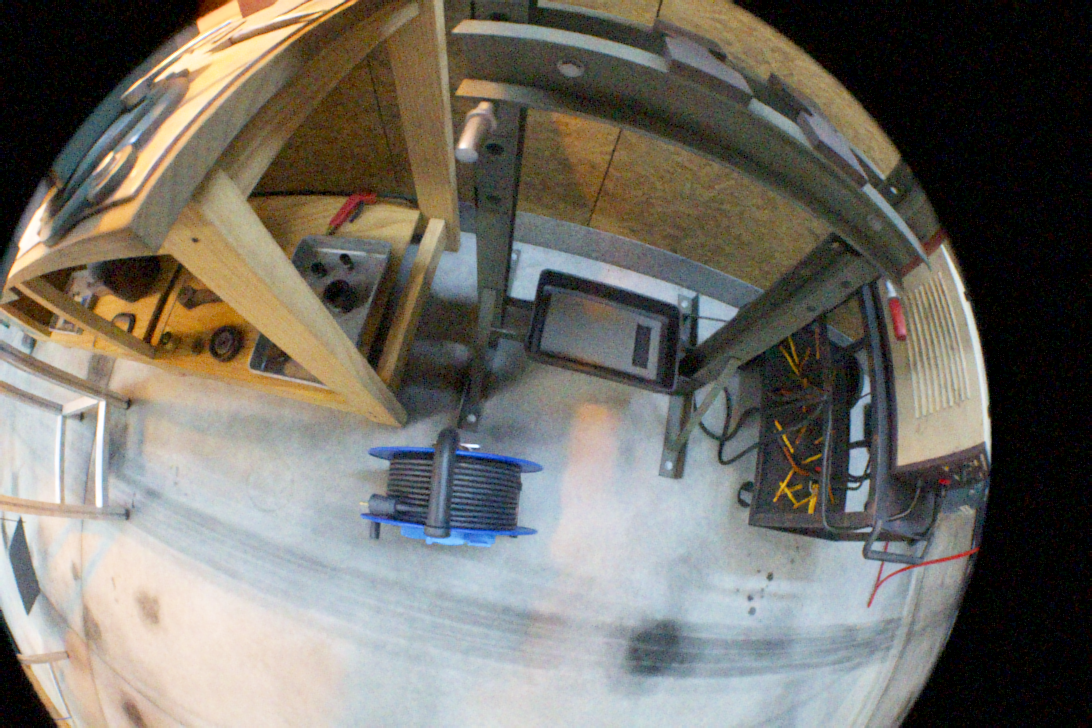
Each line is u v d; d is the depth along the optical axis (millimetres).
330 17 170
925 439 356
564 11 223
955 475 291
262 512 996
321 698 917
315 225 939
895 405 455
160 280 931
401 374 967
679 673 921
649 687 917
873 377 479
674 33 194
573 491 1001
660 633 942
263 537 986
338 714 910
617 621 950
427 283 975
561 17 234
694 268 978
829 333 961
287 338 470
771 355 919
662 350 928
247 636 942
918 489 393
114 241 145
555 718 909
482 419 1029
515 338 960
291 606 958
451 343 1060
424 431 1026
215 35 176
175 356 889
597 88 272
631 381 858
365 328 890
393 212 941
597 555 977
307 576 971
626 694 916
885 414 482
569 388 1040
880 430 477
